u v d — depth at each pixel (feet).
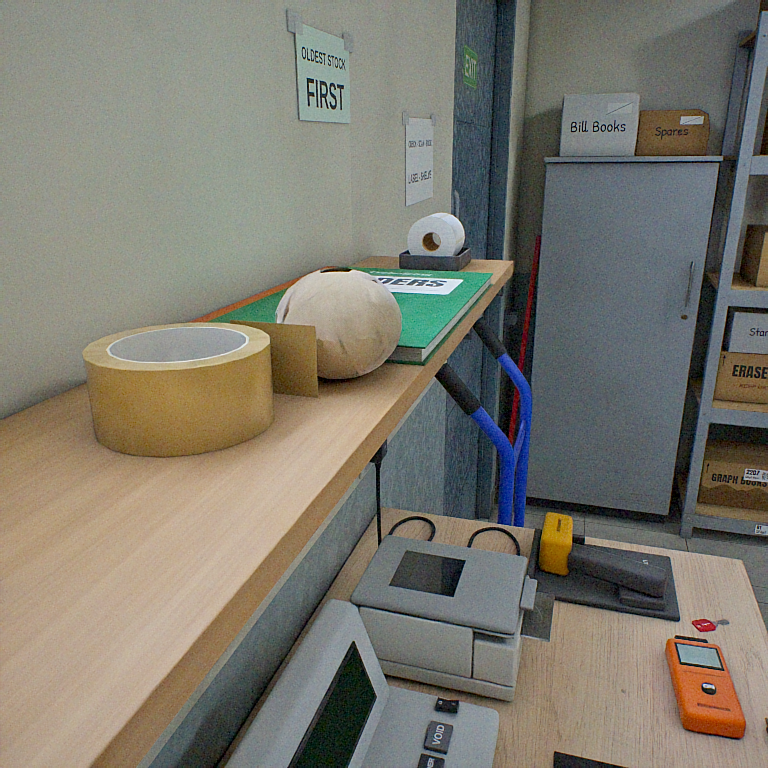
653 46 8.739
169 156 1.797
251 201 2.242
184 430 1.157
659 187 8.093
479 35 6.787
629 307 8.614
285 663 2.817
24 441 1.236
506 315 9.209
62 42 1.415
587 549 3.282
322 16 2.653
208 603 0.784
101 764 0.591
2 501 1.021
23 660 0.698
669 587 3.239
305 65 2.526
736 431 9.897
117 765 0.613
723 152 8.749
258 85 2.218
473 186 7.225
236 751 1.817
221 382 1.161
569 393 9.187
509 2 7.625
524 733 2.469
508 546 3.646
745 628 3.007
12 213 1.332
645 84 8.894
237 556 0.876
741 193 7.745
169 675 0.682
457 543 3.677
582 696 2.635
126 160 1.636
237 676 2.458
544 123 9.398
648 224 8.253
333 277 1.469
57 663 0.693
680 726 2.496
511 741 2.436
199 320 1.929
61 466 1.135
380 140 3.476
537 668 2.780
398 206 3.896
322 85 2.692
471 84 6.612
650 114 8.116
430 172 4.518
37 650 0.712
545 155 9.520
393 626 2.624
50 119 1.402
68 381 1.517
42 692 0.656
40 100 1.373
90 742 0.599
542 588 3.237
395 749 2.240
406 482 4.689
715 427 9.968
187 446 1.167
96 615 0.765
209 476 1.095
